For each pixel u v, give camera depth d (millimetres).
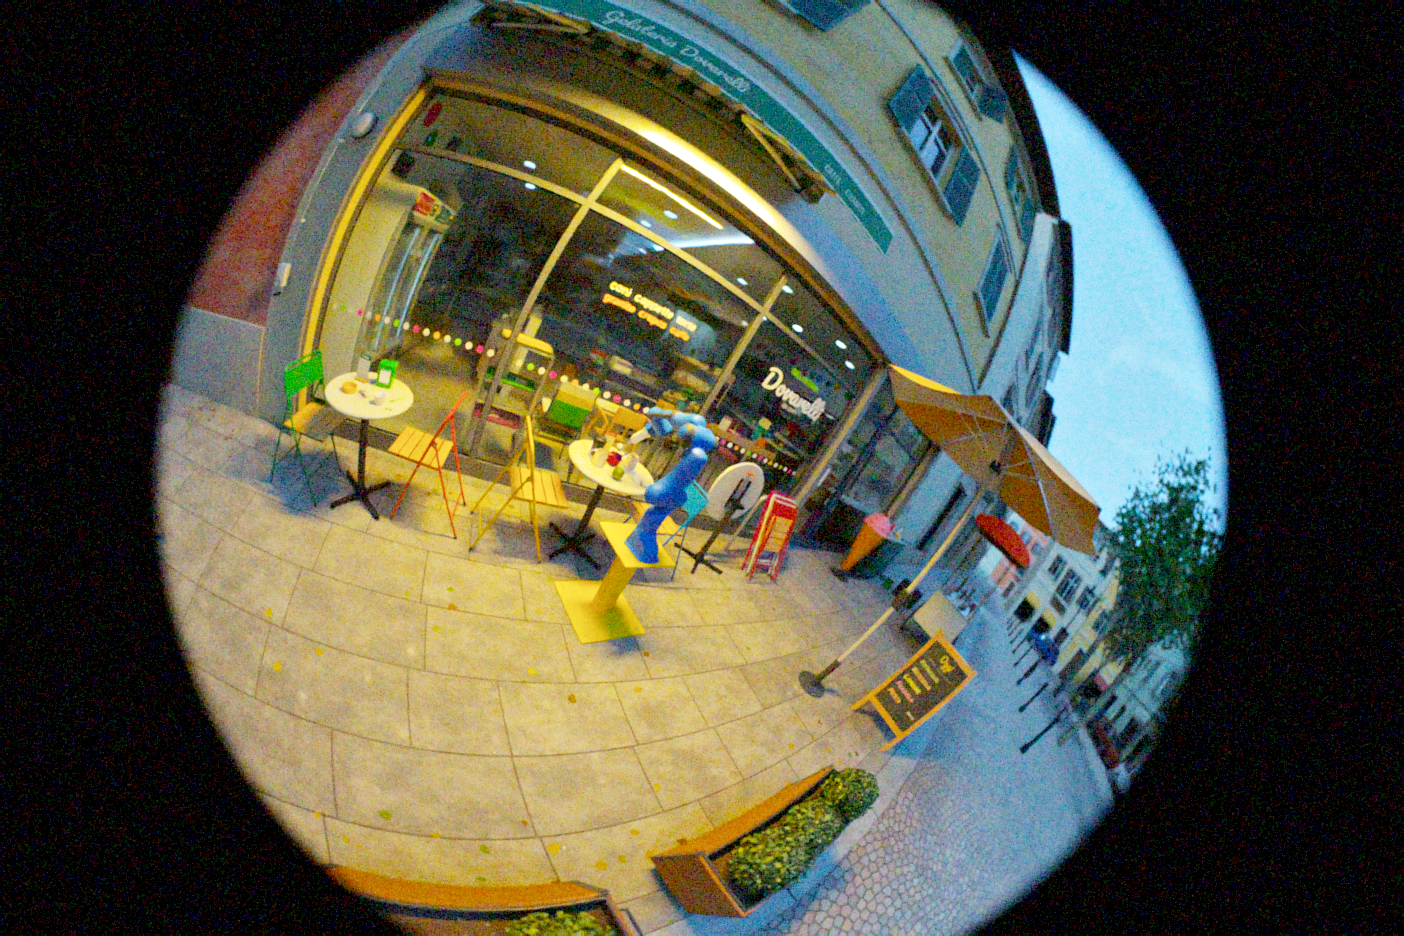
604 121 1153
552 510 2679
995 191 2382
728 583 3151
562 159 2547
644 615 2231
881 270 2711
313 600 777
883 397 6867
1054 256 4499
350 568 1085
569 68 741
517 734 1053
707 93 1154
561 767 1018
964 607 3484
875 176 1990
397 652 982
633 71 943
